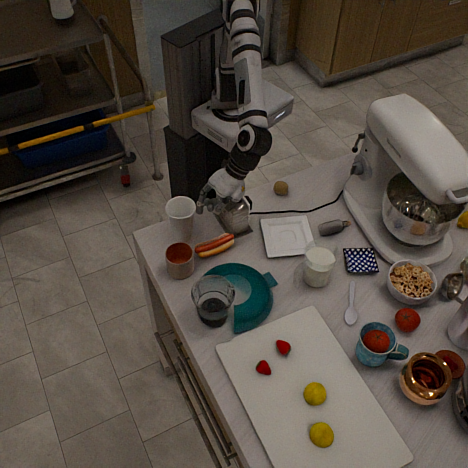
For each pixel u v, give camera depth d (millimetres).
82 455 2067
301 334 1376
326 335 1374
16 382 2261
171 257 1525
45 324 2444
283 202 1699
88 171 2853
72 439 2107
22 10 2539
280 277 1509
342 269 1528
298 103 3546
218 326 1405
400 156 1388
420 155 1325
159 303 1826
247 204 1557
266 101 1838
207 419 1489
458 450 1201
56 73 2805
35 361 2324
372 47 3516
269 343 1359
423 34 3660
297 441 1199
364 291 1479
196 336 1385
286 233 1605
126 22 3068
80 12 2529
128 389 2243
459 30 3811
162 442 2101
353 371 1310
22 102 2514
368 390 1278
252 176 3088
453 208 1505
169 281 1498
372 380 1309
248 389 1278
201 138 1946
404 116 1411
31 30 2419
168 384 2258
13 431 2126
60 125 3060
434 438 1218
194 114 1800
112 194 2988
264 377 1298
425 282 1411
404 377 1241
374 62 3728
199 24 1699
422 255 1515
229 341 1362
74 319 2462
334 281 1501
